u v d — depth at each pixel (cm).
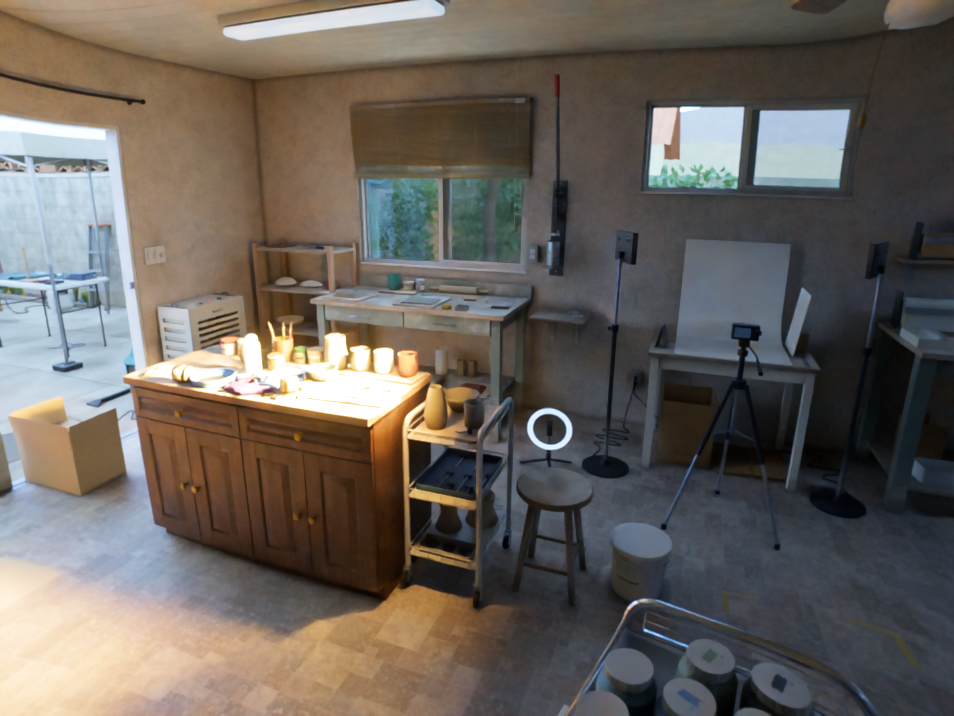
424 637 217.1
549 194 396.0
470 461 261.5
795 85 327.4
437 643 214.1
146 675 196.8
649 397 337.7
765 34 304.0
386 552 233.1
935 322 310.2
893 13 143.9
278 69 419.5
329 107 441.1
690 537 279.3
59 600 233.0
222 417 237.3
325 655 207.4
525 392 438.6
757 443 267.9
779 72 328.8
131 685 193.4
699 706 79.4
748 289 360.0
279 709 184.0
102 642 211.3
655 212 373.9
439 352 432.6
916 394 280.4
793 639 212.8
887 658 208.2
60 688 195.6
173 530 268.0
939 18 142.5
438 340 455.5
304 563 240.2
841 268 341.6
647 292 387.8
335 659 205.6
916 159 315.5
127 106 357.7
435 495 233.8
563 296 409.6
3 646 215.1
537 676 198.7
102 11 274.1
